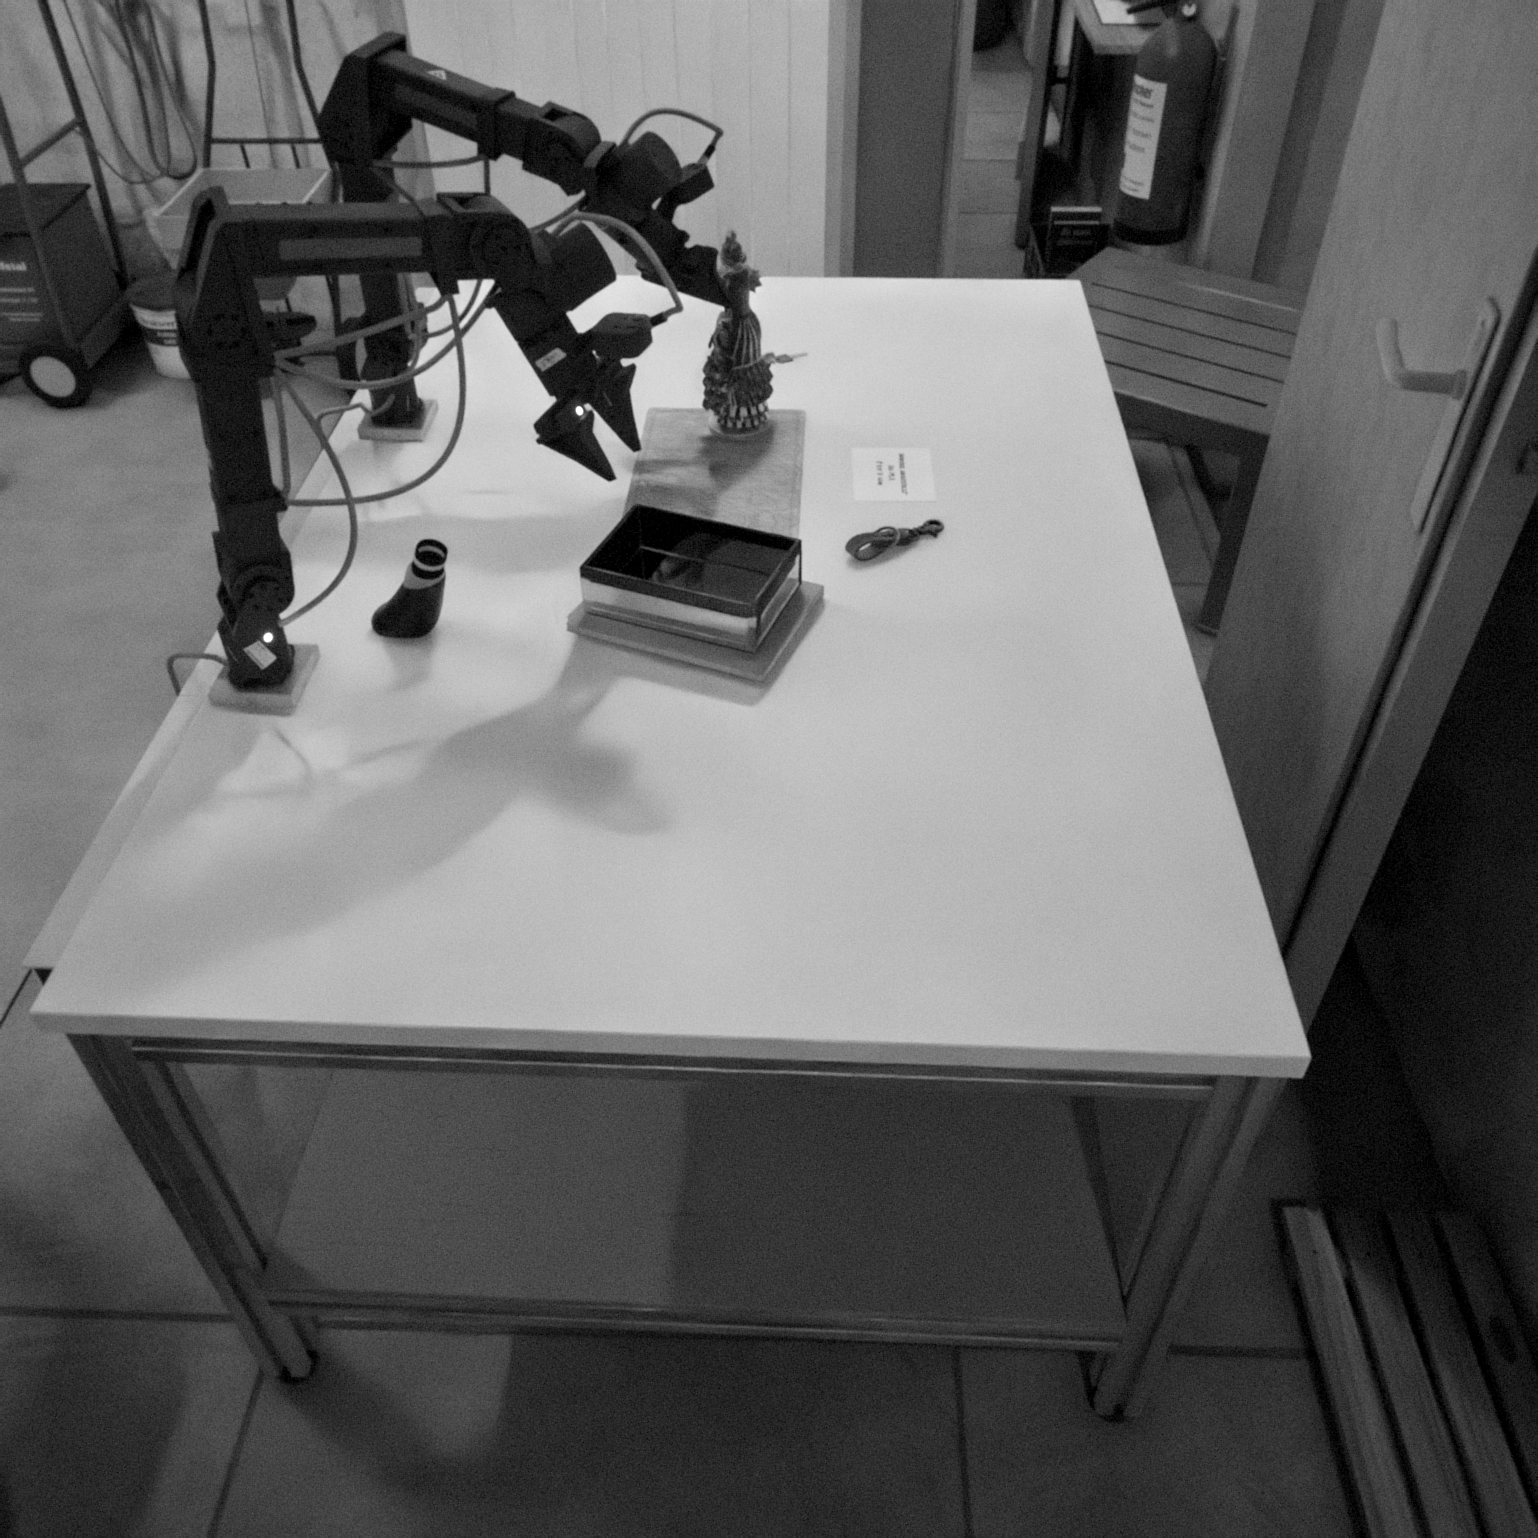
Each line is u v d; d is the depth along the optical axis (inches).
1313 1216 65.21
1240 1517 57.28
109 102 130.60
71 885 47.06
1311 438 69.76
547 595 59.53
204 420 47.60
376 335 66.49
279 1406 61.10
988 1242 56.63
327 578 60.68
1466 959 68.09
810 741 52.13
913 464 67.59
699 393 73.49
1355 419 60.69
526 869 47.25
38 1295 65.09
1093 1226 57.12
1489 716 66.05
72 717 97.23
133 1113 47.40
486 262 48.37
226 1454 59.59
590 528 63.54
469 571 60.98
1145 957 44.06
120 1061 45.11
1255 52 102.49
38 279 126.18
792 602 57.60
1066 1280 55.36
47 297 127.34
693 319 80.47
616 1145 60.23
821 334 78.78
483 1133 60.75
